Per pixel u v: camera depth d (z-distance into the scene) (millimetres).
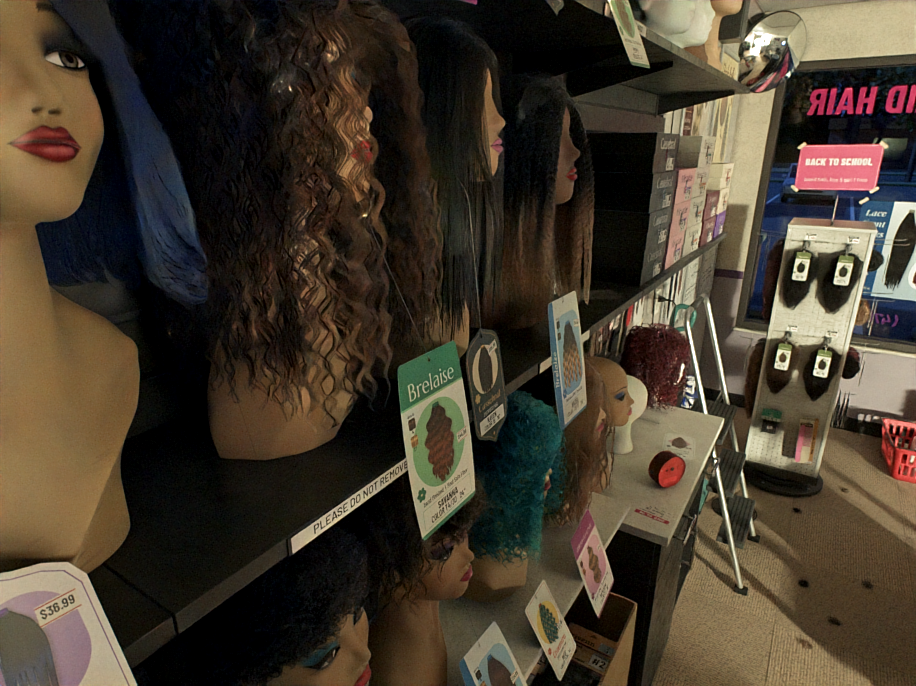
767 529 2979
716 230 2202
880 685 2116
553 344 958
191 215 421
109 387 475
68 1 340
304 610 622
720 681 2130
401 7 836
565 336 999
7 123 323
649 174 1334
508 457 1060
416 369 651
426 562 848
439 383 689
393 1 801
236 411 599
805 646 2278
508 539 1102
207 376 757
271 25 459
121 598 439
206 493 572
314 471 611
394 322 748
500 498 1068
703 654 2244
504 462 1048
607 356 2276
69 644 370
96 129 384
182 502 557
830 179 3764
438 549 851
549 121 930
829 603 2497
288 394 535
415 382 650
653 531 1625
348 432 694
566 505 1382
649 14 1499
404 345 814
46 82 329
